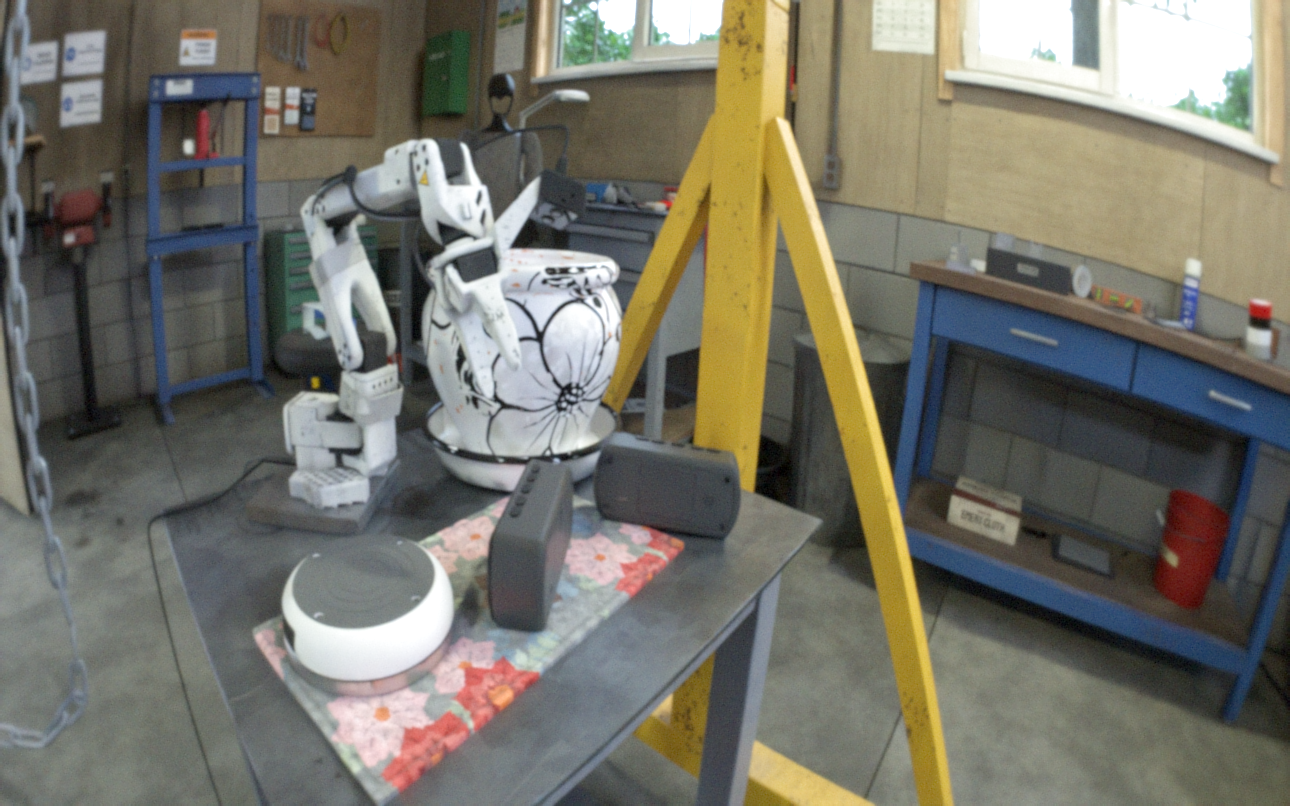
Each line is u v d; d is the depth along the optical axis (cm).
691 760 105.3
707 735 67.8
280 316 331.5
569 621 44.8
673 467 57.2
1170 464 161.6
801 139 244.5
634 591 49.4
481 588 47.2
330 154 368.0
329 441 54.7
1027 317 148.3
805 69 237.6
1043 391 194.3
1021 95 182.5
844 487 209.0
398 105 403.4
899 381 202.8
